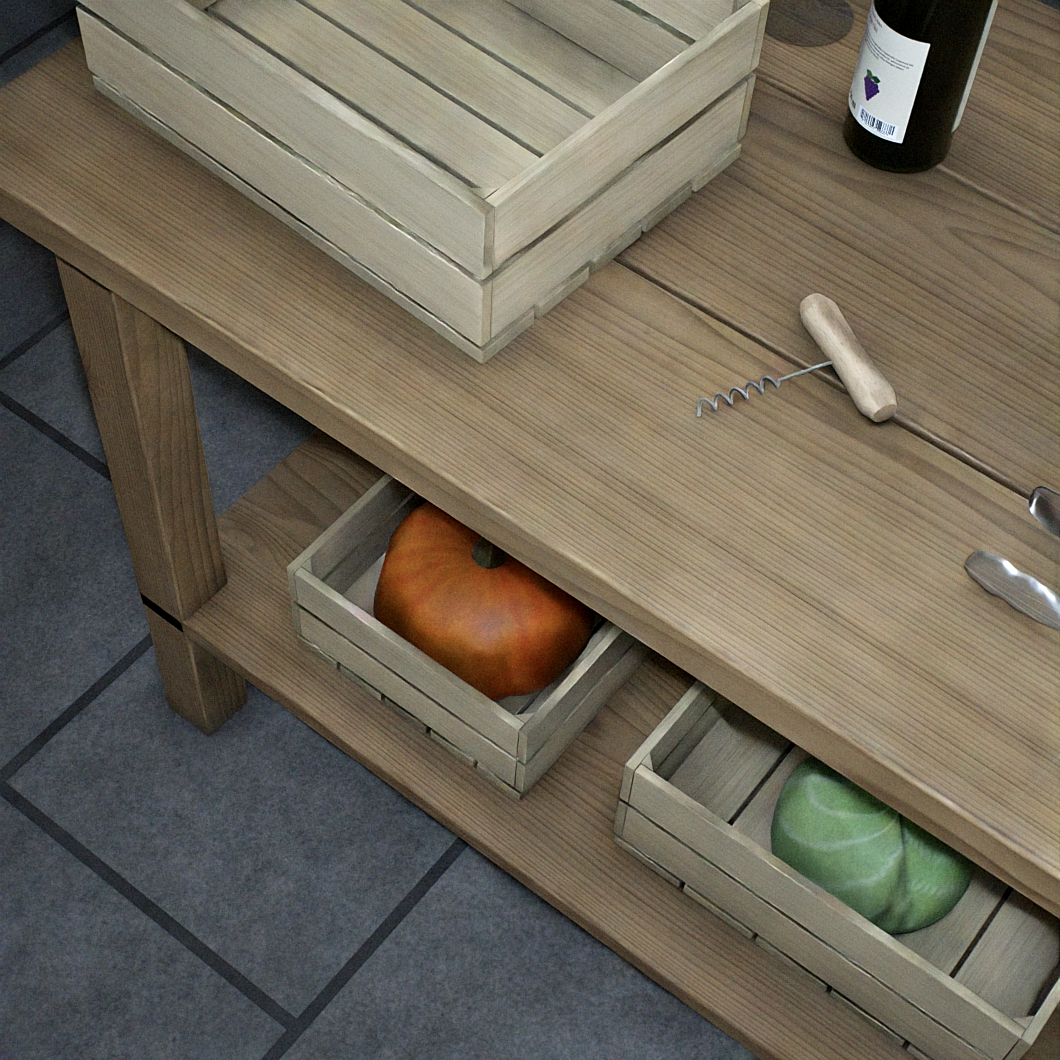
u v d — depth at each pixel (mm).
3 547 1927
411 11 1258
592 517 1022
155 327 1325
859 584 1002
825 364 1081
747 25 1091
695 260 1143
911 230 1166
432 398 1069
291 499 1703
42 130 1191
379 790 1774
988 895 1479
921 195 1186
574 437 1055
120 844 1730
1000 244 1162
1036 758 941
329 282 1120
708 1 1121
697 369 1090
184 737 1801
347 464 1730
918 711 955
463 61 1229
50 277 2158
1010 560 1015
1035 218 1181
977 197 1186
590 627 1538
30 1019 1627
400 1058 1619
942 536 1023
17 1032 1619
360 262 1115
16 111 1200
